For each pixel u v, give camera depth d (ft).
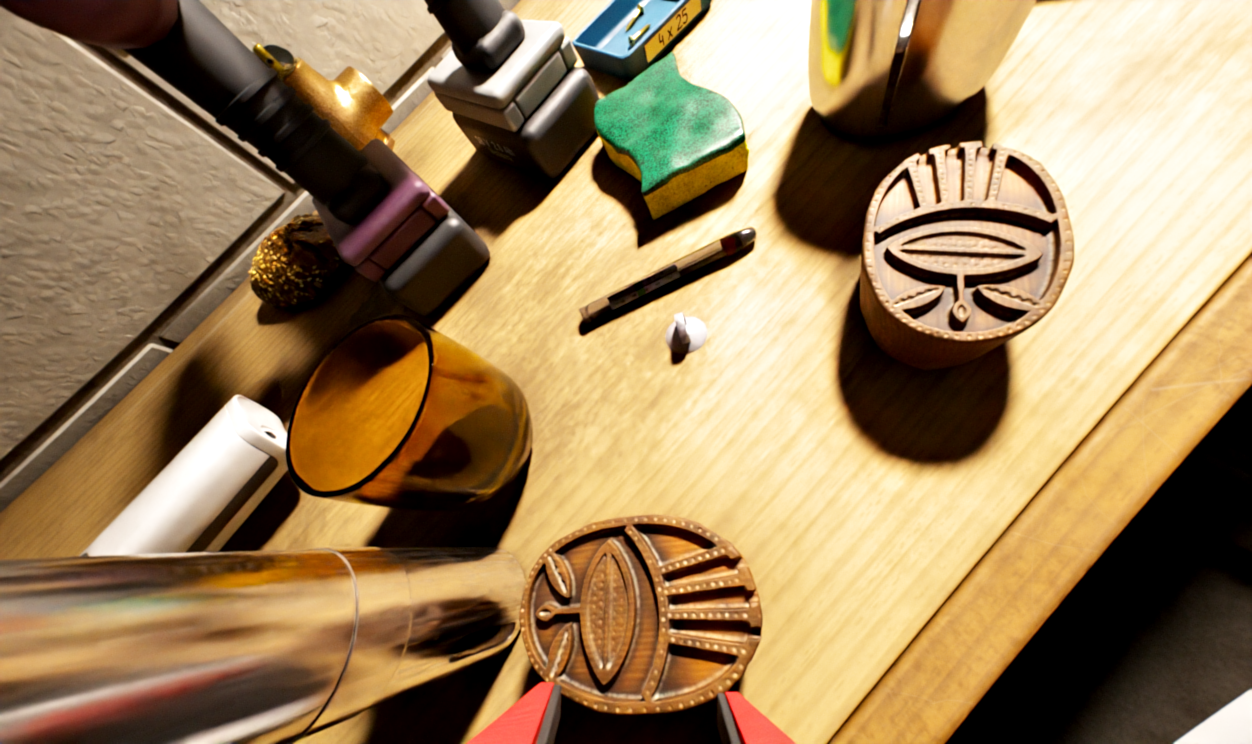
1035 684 2.260
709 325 0.670
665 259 0.762
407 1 1.335
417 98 1.497
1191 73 0.550
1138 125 0.548
